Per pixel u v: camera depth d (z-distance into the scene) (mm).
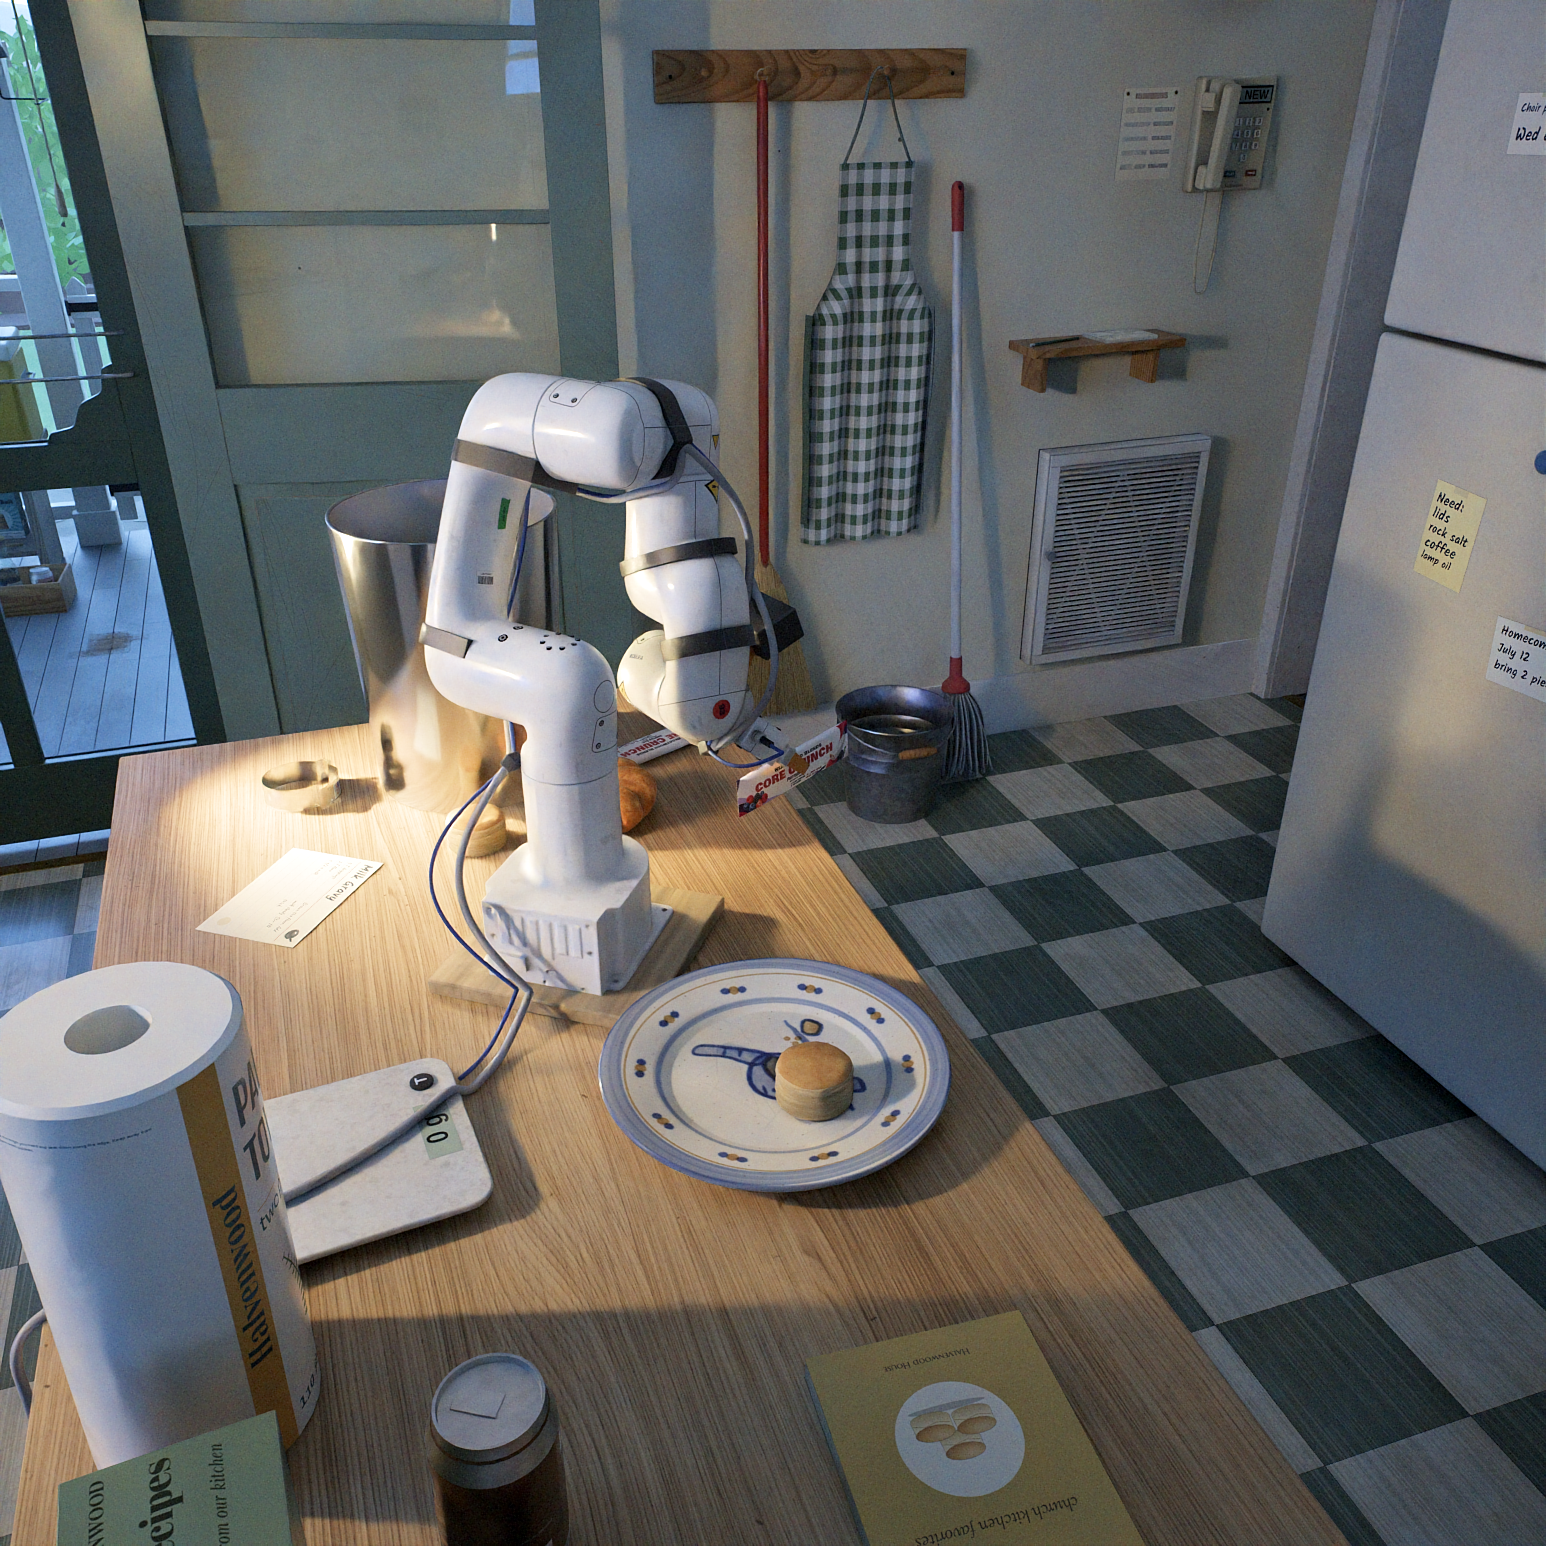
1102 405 3376
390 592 1345
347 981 1210
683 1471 798
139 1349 723
